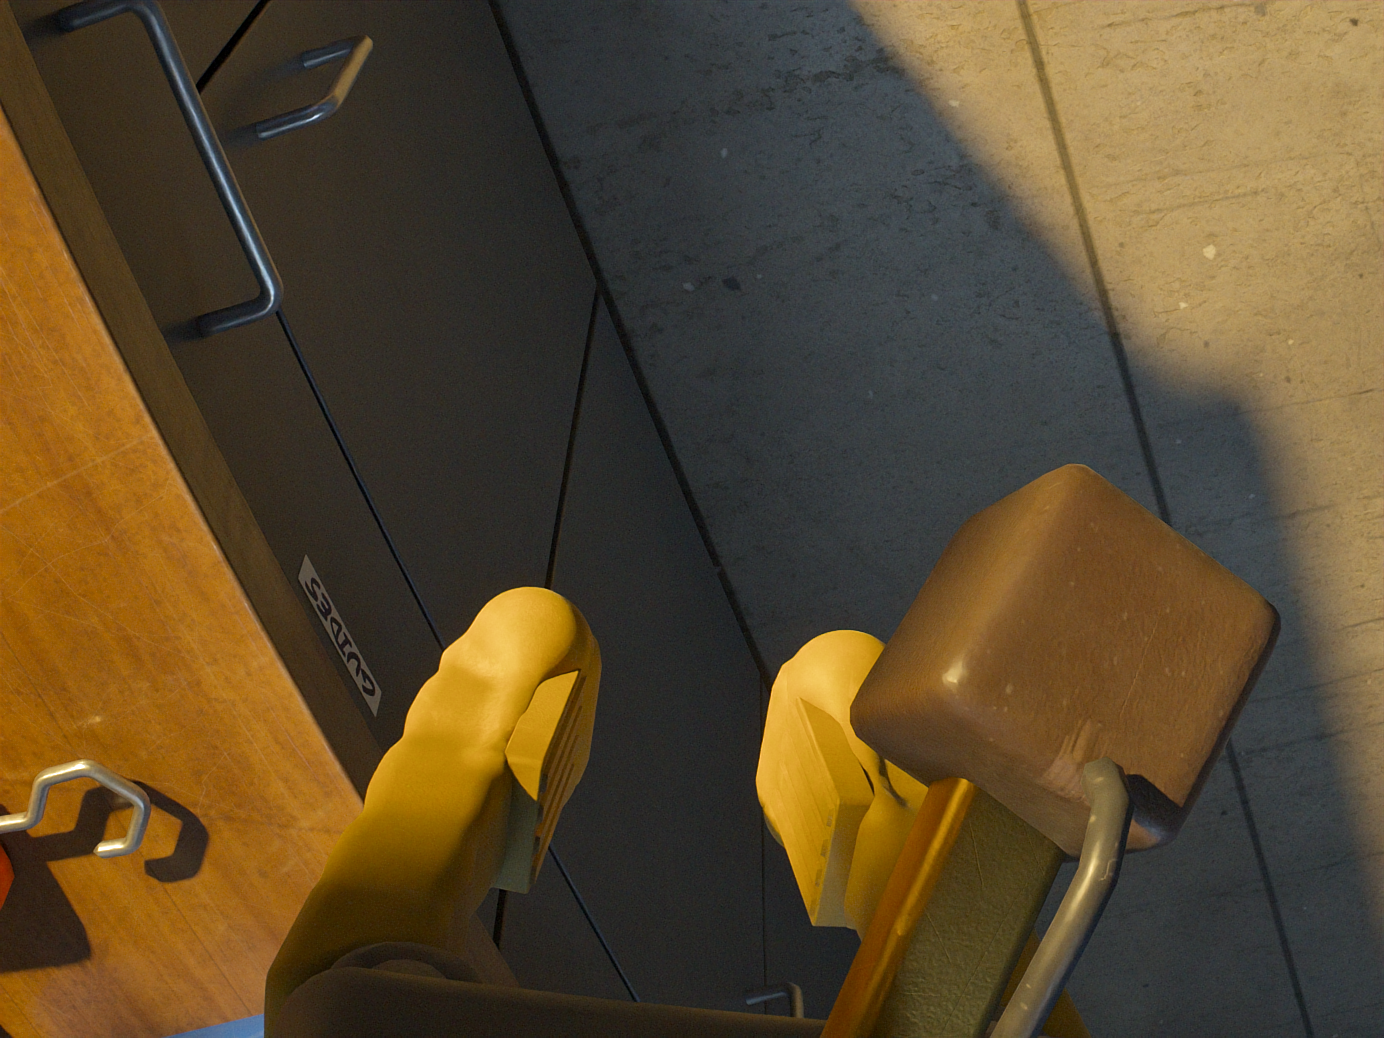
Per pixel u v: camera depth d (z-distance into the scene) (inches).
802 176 63.71
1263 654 6.18
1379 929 82.32
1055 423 69.04
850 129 63.30
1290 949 81.99
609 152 62.32
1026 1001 5.41
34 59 26.46
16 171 23.87
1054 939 5.41
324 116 35.02
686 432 66.97
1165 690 5.96
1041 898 6.21
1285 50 64.48
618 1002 7.32
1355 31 64.58
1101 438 69.59
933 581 6.52
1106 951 80.35
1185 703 5.97
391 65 44.41
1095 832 5.47
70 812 28.19
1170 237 66.69
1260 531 72.33
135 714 27.61
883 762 10.70
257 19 36.34
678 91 61.84
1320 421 70.72
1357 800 78.82
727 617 64.18
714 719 57.85
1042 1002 5.41
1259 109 65.22
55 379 25.17
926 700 5.78
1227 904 80.22
